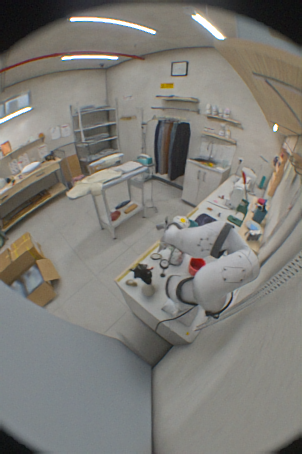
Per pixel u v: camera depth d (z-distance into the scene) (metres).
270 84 0.083
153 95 1.924
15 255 1.411
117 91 2.198
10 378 0.054
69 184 2.884
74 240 2.080
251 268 0.283
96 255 1.923
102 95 2.336
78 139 2.762
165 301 0.826
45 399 0.071
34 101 1.318
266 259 0.317
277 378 0.079
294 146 0.538
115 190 2.995
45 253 1.895
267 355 0.132
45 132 2.024
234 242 0.344
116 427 0.097
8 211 2.245
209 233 0.358
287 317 0.151
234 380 0.149
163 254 1.043
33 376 0.093
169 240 0.622
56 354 0.201
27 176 1.836
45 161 2.282
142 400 0.271
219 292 0.279
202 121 1.835
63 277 1.674
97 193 1.460
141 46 0.872
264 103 0.230
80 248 1.988
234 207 1.400
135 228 2.267
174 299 0.461
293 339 0.106
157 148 2.243
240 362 0.181
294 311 0.143
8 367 0.066
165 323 0.741
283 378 0.070
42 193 2.636
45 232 2.177
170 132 1.919
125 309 1.483
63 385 0.129
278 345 0.127
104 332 1.300
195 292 0.300
